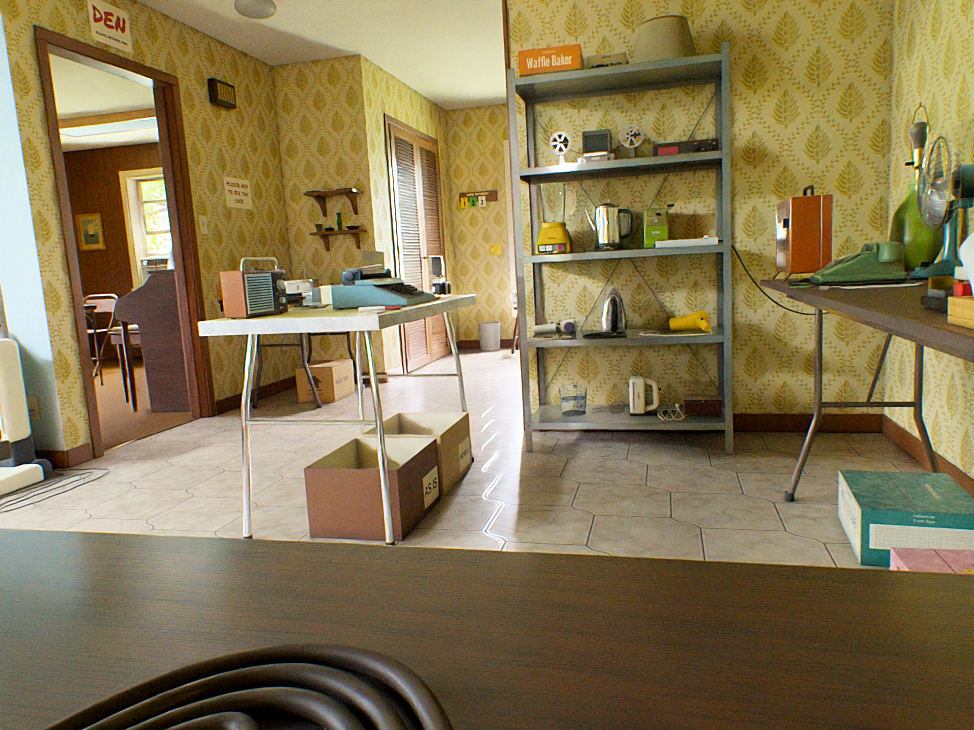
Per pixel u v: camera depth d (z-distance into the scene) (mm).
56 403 3345
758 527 2197
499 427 3722
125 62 3789
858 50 3018
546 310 3505
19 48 3188
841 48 3032
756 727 138
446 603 195
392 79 5648
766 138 3153
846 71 3040
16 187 3219
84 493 2958
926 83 2613
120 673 169
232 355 4674
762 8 3082
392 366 5515
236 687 156
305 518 2502
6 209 3250
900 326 1036
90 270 8300
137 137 7549
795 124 3117
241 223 4806
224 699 148
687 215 3280
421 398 4672
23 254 3264
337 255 5326
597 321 3452
